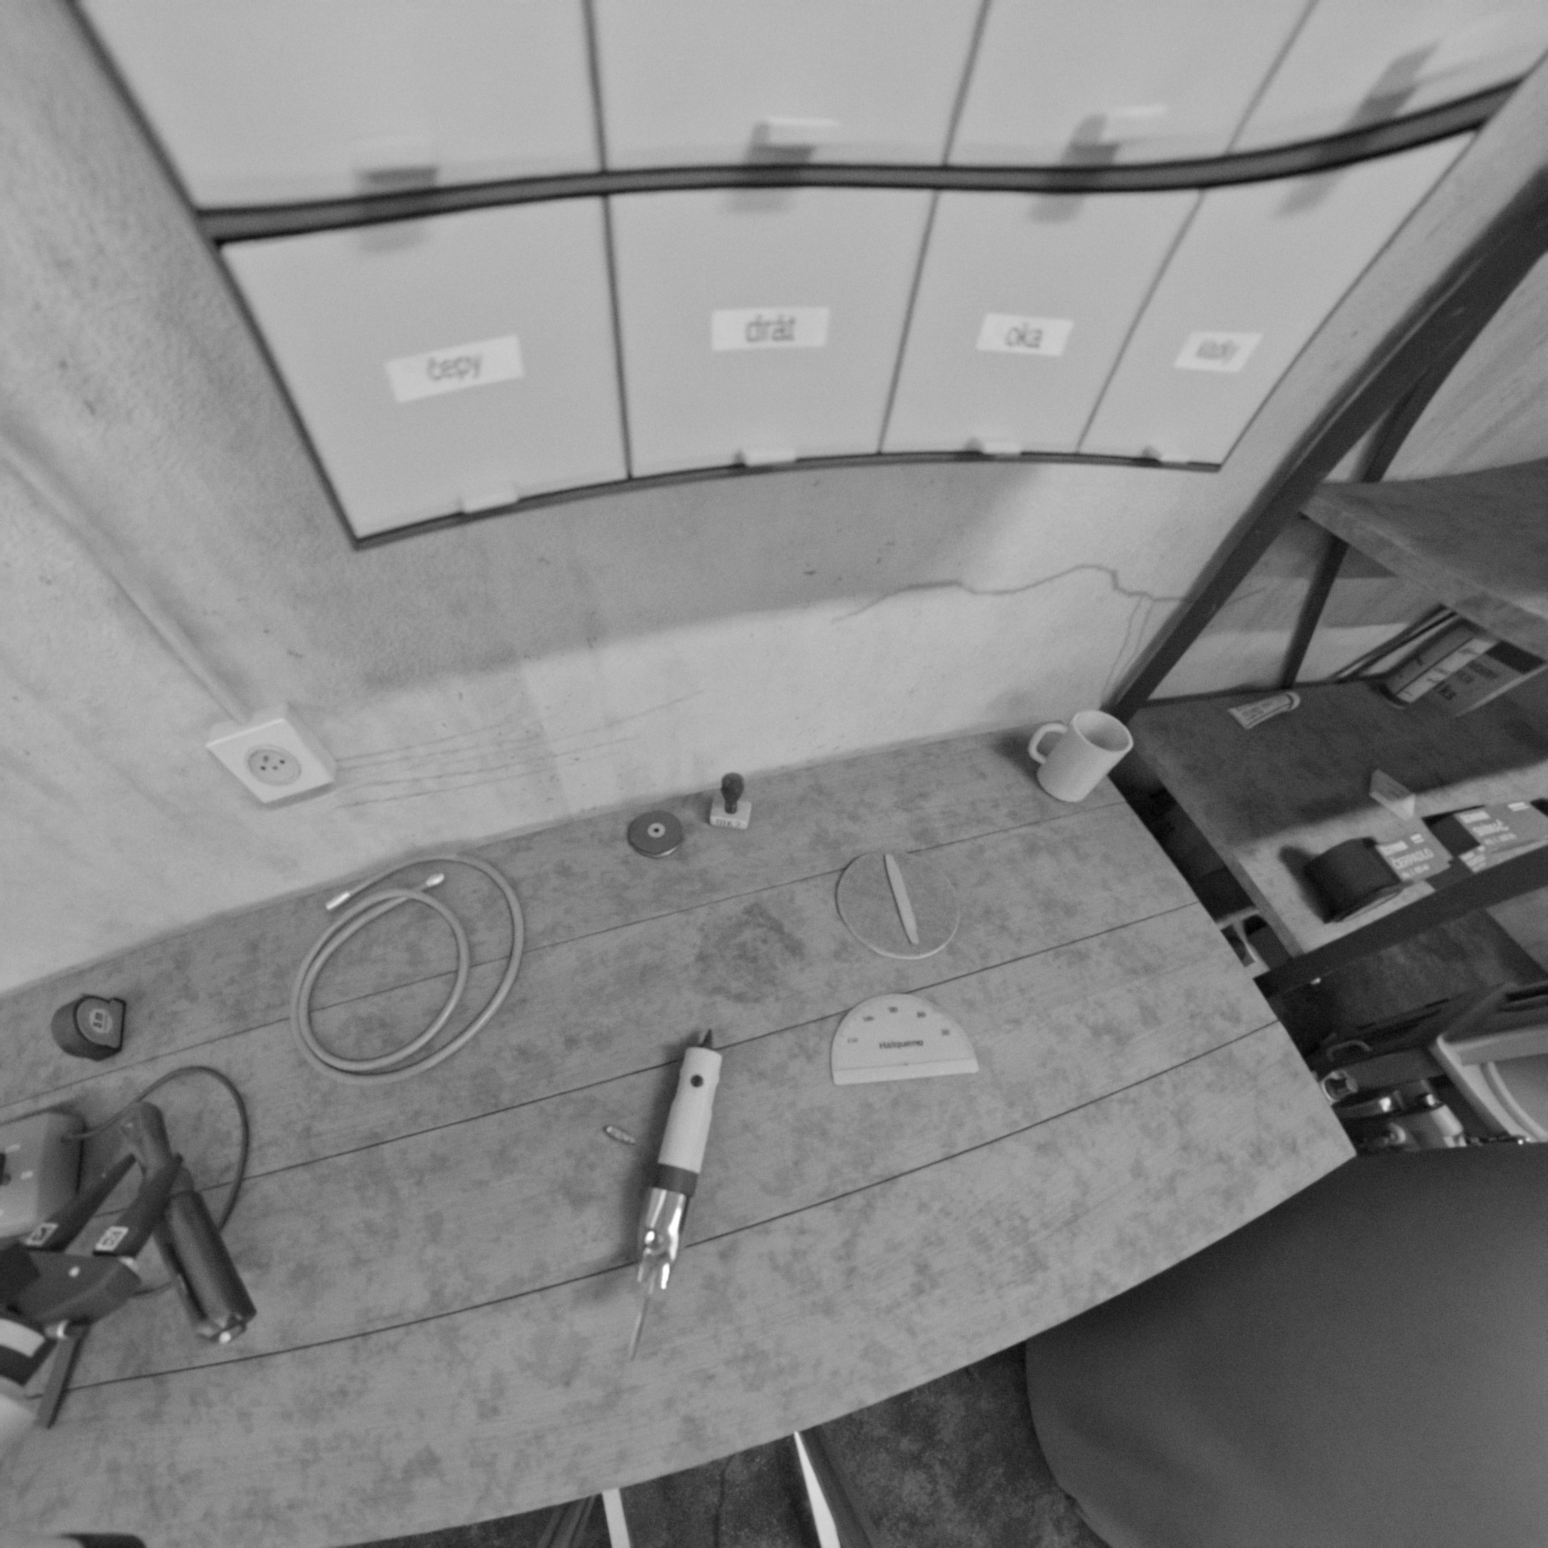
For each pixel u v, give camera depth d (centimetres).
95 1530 34.9
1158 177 17.1
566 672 49.9
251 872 59.0
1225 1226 45.3
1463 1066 89.6
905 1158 49.1
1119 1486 79.6
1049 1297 43.7
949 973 57.0
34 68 16.5
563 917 60.6
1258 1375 60.2
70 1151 47.3
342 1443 39.3
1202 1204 46.3
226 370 22.8
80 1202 31.7
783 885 62.0
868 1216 47.1
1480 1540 37.5
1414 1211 54.1
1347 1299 54.3
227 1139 50.2
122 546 27.9
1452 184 29.5
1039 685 69.5
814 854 63.8
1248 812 67.0
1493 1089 87.2
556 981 57.2
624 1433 40.2
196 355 21.8
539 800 64.3
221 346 21.9
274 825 54.4
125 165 17.6
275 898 64.3
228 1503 36.6
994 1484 102.5
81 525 24.9
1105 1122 50.0
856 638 55.5
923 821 65.8
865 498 41.8
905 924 58.6
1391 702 79.5
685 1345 43.0
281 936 60.2
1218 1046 52.9
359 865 64.3
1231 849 64.2
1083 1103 50.8
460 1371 42.1
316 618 37.9
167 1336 42.1
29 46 16.3
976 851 63.8
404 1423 40.2
